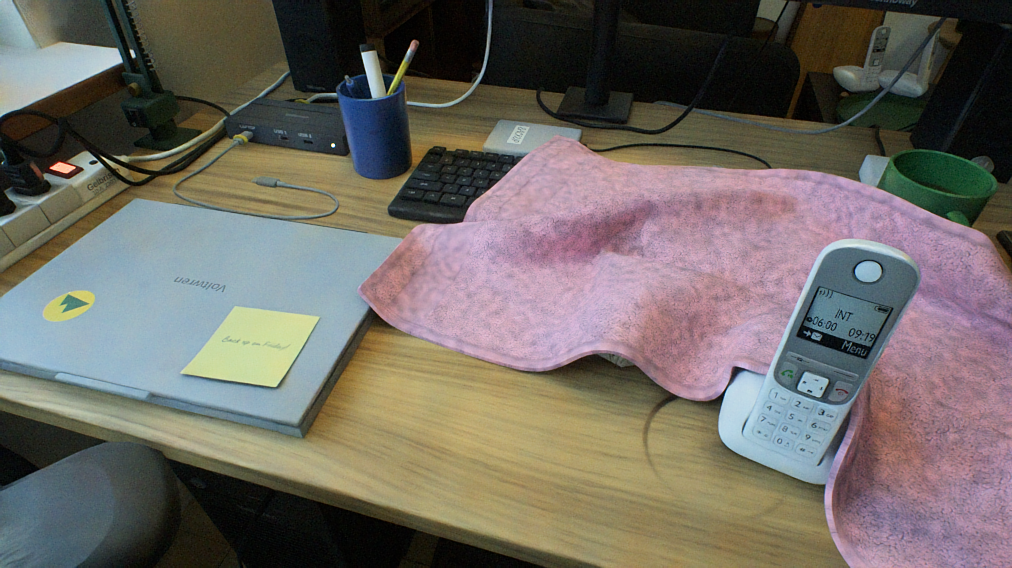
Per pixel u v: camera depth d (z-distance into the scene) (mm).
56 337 446
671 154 712
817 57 1945
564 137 706
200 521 1107
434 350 462
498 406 420
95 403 421
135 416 413
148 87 677
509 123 746
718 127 769
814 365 326
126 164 614
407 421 410
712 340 447
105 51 720
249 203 626
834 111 1470
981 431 368
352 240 542
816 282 308
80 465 294
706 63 1165
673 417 413
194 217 571
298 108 747
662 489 370
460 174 634
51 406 419
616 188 603
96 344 440
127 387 409
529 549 345
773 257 516
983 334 466
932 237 461
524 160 647
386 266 502
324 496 379
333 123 714
